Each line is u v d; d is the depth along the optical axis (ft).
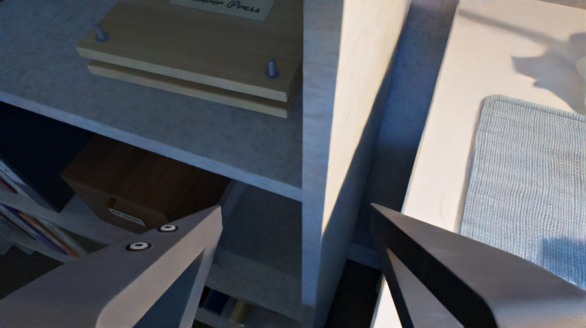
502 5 1.445
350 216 2.155
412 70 1.917
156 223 1.929
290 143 1.010
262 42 1.068
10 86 1.136
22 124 1.909
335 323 3.513
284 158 0.984
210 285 2.065
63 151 2.196
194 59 1.031
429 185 1.013
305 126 0.730
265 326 3.129
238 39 1.076
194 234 0.381
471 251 0.308
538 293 0.238
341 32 0.542
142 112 1.075
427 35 1.744
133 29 1.104
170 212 1.827
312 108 0.684
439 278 0.294
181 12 1.147
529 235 0.922
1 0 1.369
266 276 2.086
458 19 1.400
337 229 1.531
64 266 0.283
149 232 0.362
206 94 1.058
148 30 1.101
